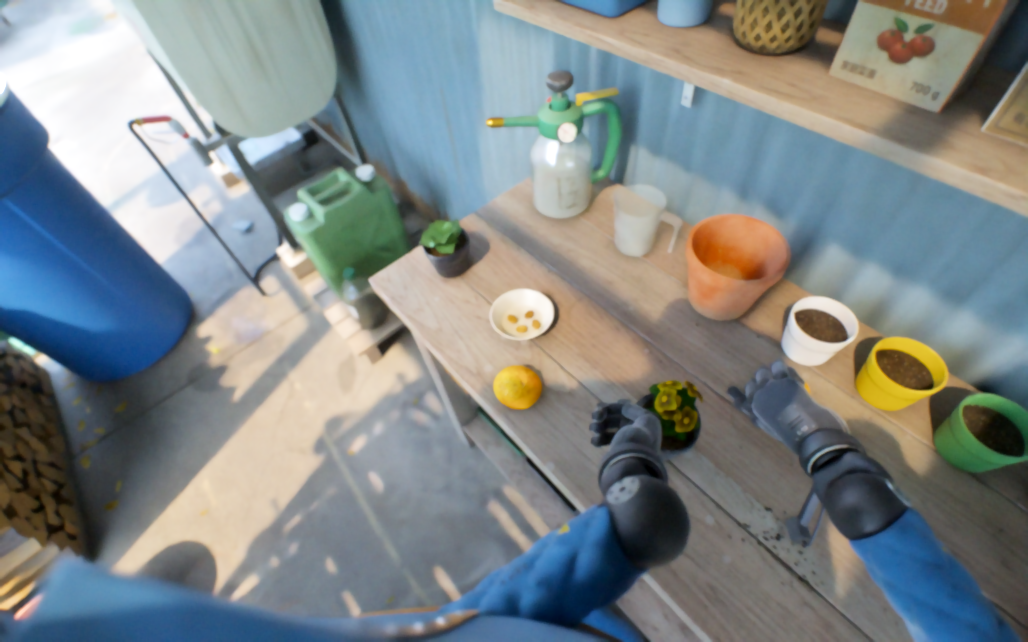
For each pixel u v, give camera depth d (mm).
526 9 690
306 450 1628
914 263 691
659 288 874
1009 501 605
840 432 534
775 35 513
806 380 736
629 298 868
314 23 1551
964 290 656
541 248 966
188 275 2223
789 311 814
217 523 1509
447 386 1243
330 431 1662
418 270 968
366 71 1807
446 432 1613
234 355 1908
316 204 1595
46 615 144
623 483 404
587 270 918
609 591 371
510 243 984
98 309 1656
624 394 758
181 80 1417
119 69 3800
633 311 850
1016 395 672
